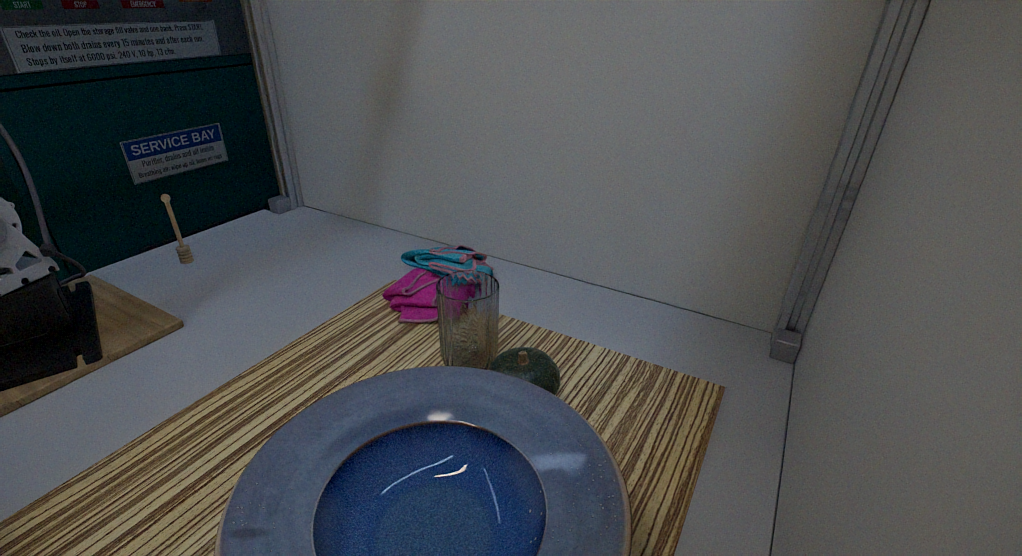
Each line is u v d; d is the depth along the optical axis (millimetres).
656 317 661
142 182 1421
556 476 378
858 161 484
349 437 408
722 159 574
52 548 367
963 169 219
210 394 518
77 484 417
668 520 399
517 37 633
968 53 262
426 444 431
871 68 448
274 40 845
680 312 673
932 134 287
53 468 431
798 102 513
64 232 1290
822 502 281
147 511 397
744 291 629
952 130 252
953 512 142
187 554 367
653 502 414
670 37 546
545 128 668
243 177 1692
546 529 343
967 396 155
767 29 499
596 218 689
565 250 737
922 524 158
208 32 1460
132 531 381
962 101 249
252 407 503
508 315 660
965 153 223
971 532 130
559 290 720
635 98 594
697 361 581
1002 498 122
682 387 540
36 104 1171
